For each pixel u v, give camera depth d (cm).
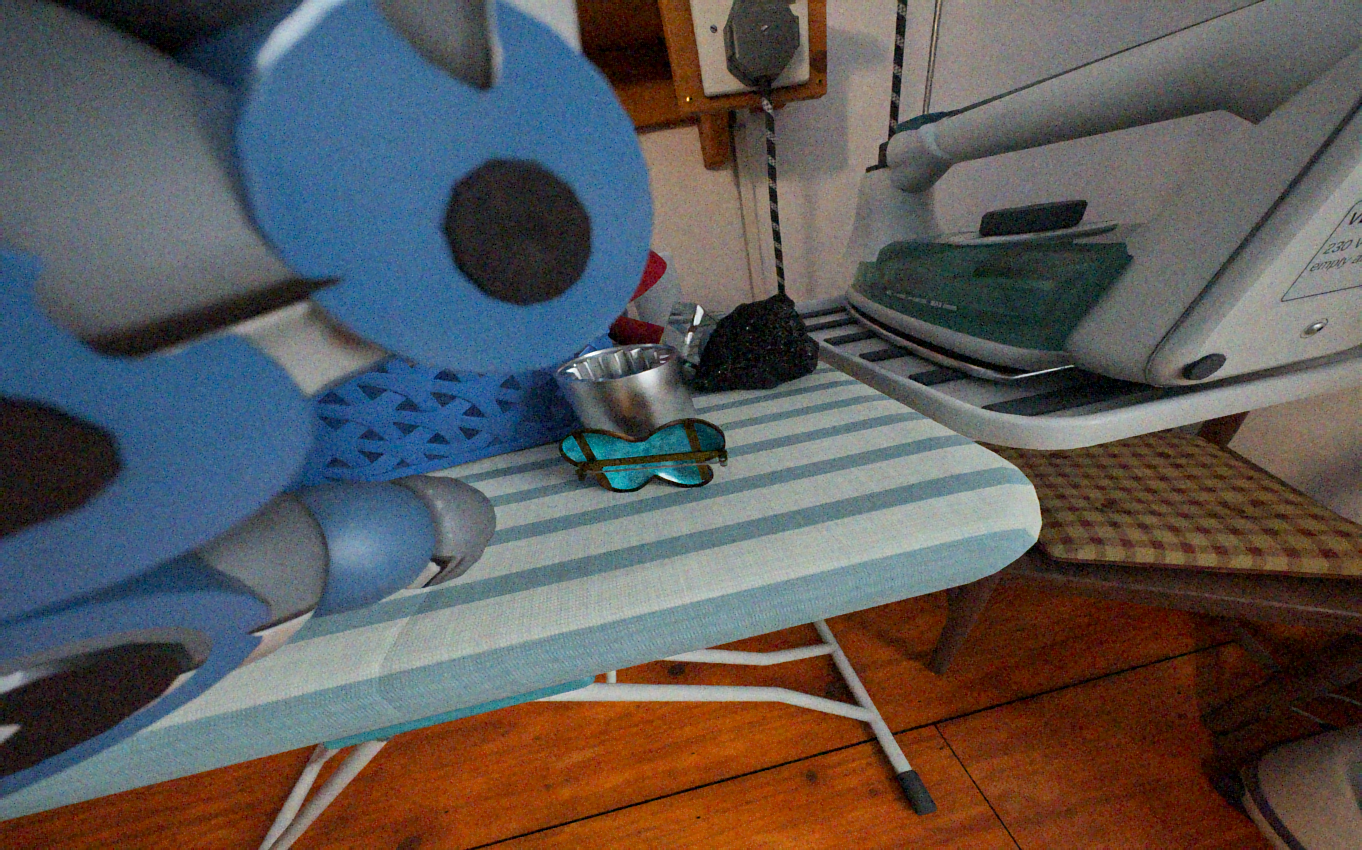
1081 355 14.8
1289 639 65.6
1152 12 46.4
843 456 13.2
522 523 12.4
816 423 15.5
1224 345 12.3
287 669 8.9
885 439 13.7
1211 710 58.7
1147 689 64.5
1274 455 61.5
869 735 64.4
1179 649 69.0
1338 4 9.9
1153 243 12.8
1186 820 51.3
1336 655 43.2
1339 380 14.6
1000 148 19.1
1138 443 55.4
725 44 28.3
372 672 8.7
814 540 10.0
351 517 5.1
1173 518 44.0
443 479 6.7
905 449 13.0
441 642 9.0
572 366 14.3
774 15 27.3
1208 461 50.6
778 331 17.5
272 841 61.6
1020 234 18.7
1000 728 62.7
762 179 49.7
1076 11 45.1
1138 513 45.1
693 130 45.3
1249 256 10.7
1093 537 43.3
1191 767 55.6
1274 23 10.7
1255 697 51.8
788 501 11.5
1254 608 39.2
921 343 23.2
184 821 67.6
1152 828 51.1
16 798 8.2
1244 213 10.7
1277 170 10.1
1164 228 12.5
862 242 28.9
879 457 12.8
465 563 6.5
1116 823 51.9
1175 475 49.8
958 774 58.5
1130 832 51.1
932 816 55.0
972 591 52.3
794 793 59.3
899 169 24.5
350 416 14.1
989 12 43.7
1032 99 16.6
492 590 10.1
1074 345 14.9
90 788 8.5
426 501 6.1
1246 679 63.8
